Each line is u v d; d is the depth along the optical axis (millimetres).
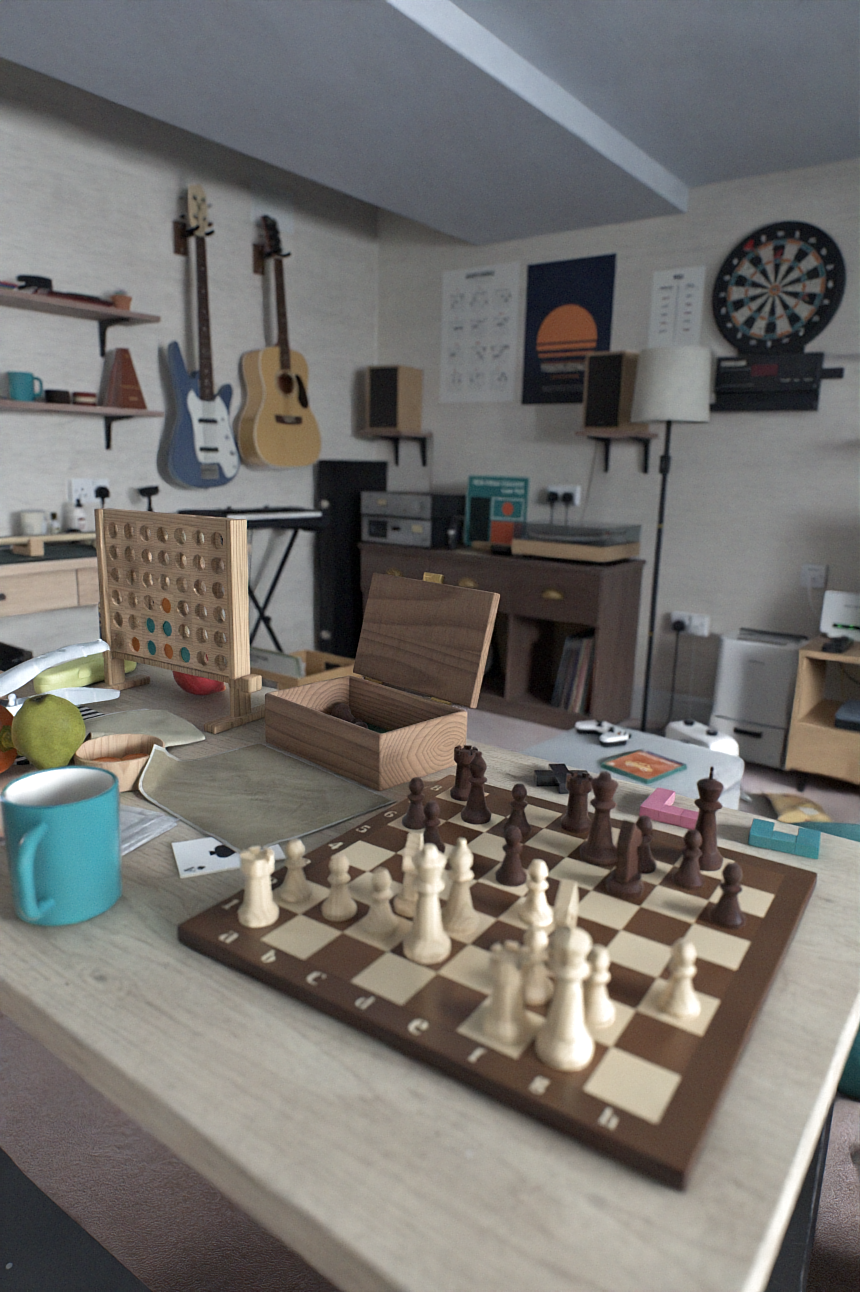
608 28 2032
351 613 4085
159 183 3105
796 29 2015
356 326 4057
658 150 2811
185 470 3215
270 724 991
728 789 2100
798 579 3164
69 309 2749
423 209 3236
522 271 3648
